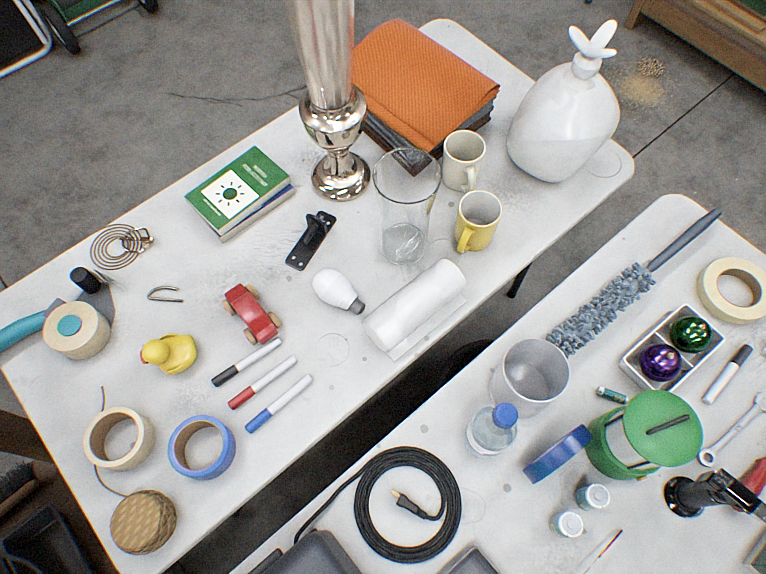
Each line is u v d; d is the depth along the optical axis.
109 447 0.904
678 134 2.092
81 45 2.343
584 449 0.891
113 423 0.913
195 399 0.936
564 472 0.876
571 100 0.940
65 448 0.904
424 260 1.042
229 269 1.040
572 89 0.940
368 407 1.670
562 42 2.307
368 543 0.832
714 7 2.067
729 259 1.006
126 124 2.155
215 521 0.855
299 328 0.987
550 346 0.849
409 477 0.877
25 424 1.248
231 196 1.057
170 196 1.112
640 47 2.288
